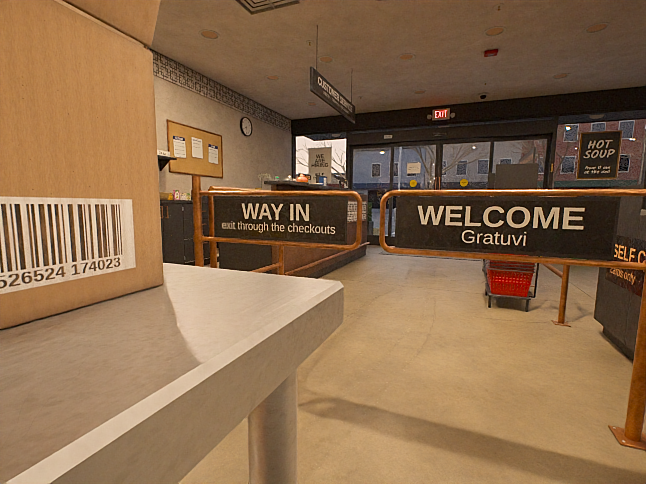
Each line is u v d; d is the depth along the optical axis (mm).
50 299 181
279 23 3486
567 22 3399
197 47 4046
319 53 4166
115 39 209
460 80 4999
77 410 101
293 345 196
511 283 2749
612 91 5284
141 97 228
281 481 256
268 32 3672
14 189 163
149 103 235
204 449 130
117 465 96
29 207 169
